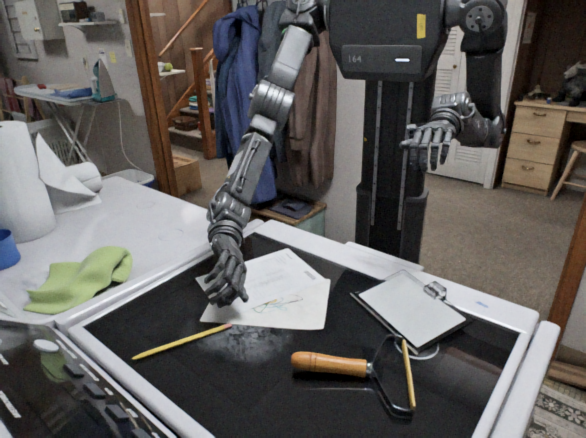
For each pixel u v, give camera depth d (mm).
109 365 623
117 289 782
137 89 3116
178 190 3625
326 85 1921
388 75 1023
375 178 1330
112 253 863
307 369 589
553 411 1610
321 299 753
